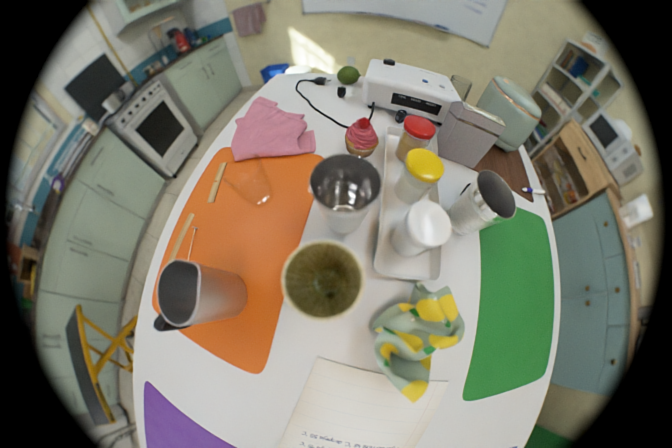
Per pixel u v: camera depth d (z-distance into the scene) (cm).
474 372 16.3
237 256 25.0
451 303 21.4
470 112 21.0
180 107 118.2
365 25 100.5
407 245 20.7
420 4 67.6
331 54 135.9
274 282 23.5
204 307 13.5
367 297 22.7
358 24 100.8
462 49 91.1
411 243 20.6
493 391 13.9
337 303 18.6
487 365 16.4
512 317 19.0
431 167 21.0
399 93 31.7
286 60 147.3
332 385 17.4
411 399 12.0
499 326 18.8
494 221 17.1
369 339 20.4
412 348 15.7
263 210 28.1
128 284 89.9
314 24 105.8
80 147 39.8
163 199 123.7
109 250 70.3
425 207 18.7
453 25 73.7
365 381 17.5
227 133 37.3
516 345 16.7
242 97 184.1
